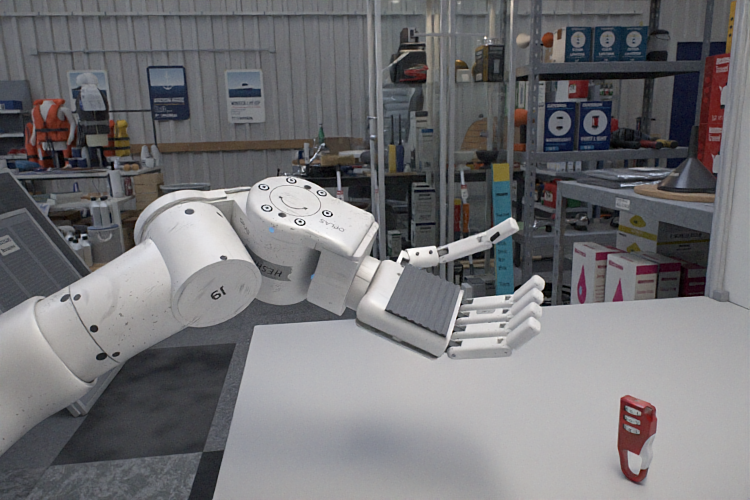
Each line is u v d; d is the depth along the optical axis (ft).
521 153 9.070
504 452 1.839
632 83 26.349
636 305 3.274
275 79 24.328
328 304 1.605
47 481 5.741
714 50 26.542
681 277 5.243
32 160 19.925
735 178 3.206
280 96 24.608
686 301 3.322
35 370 1.311
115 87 23.701
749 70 3.067
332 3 23.995
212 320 1.533
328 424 2.043
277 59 24.265
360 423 2.044
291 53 24.284
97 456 6.165
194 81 24.038
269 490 1.676
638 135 9.903
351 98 25.003
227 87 24.145
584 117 8.834
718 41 26.445
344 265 1.526
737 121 3.139
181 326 1.487
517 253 13.761
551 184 20.324
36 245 8.287
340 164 12.770
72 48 23.179
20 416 1.329
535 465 1.764
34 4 22.664
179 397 7.494
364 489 1.669
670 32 26.163
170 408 7.200
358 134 25.380
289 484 1.702
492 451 1.846
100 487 5.620
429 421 2.045
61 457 6.165
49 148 18.325
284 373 2.483
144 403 7.353
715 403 2.120
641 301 3.344
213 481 5.668
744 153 3.132
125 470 5.894
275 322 10.334
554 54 8.894
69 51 23.023
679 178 4.628
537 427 1.985
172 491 5.527
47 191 24.250
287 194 1.596
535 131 8.686
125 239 16.325
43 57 23.117
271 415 2.119
